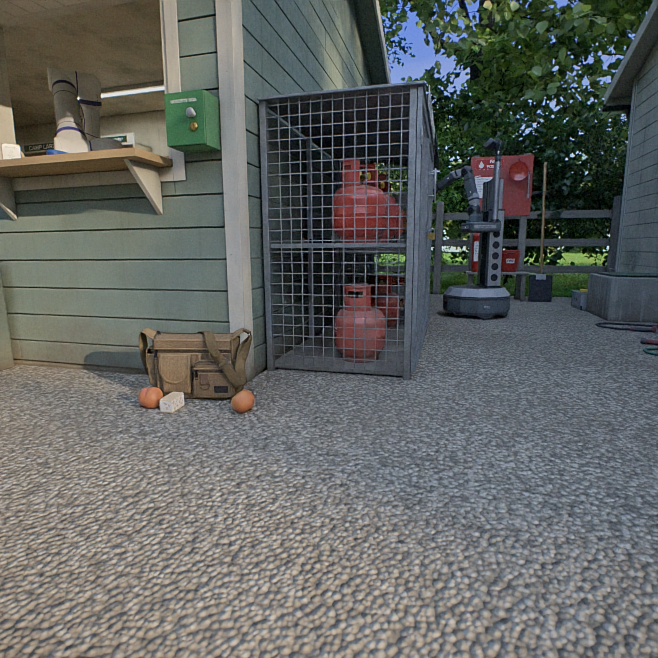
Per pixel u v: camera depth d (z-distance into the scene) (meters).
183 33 1.761
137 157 1.679
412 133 1.807
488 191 3.690
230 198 1.824
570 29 6.219
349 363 2.185
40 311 2.206
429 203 2.923
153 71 4.178
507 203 4.900
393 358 2.278
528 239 5.366
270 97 1.912
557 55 6.895
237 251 1.857
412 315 1.939
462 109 7.290
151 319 2.058
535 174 5.311
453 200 5.635
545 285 4.806
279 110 2.081
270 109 2.064
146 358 1.759
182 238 1.922
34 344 2.256
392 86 1.778
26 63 3.932
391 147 2.868
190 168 1.856
